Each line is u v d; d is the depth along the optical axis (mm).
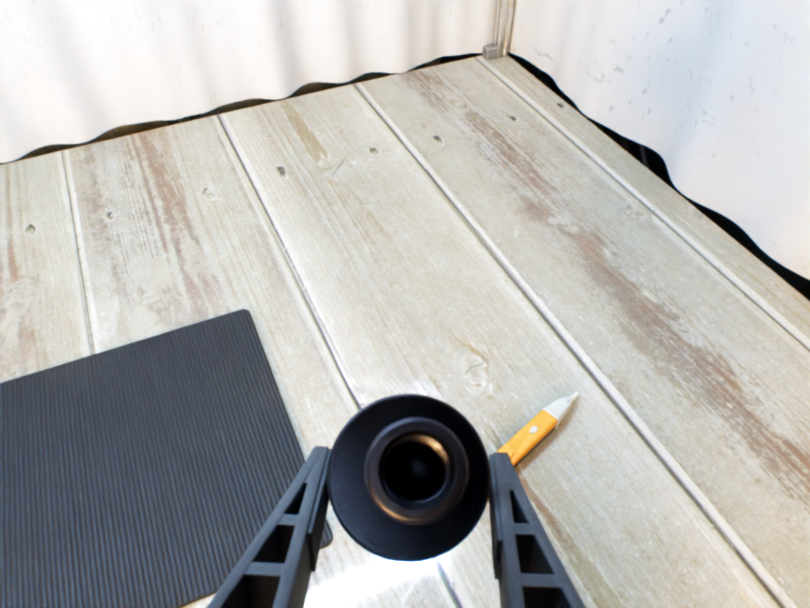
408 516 86
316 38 943
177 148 869
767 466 539
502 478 162
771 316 657
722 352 625
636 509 513
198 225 757
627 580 475
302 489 159
